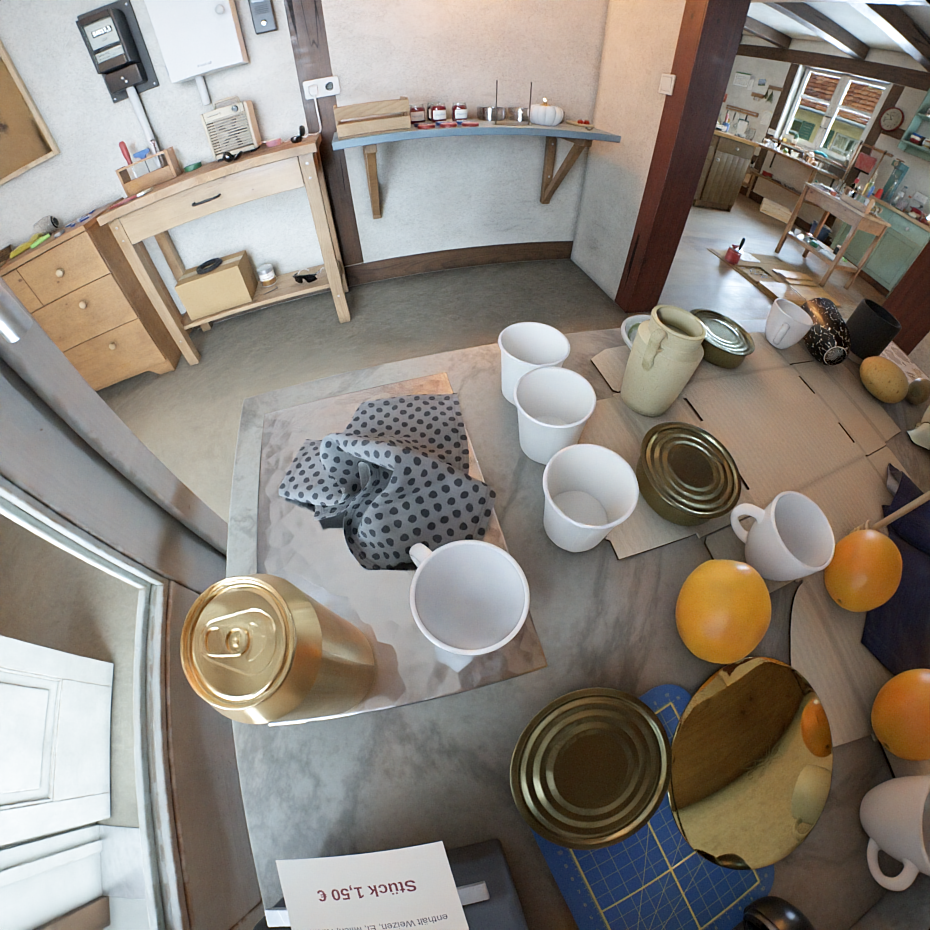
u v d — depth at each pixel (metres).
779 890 0.111
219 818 0.209
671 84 0.876
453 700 0.206
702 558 0.254
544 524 0.270
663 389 0.294
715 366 0.378
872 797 0.121
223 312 1.492
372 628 0.232
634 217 1.422
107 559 0.217
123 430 0.240
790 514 0.230
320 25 0.833
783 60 2.437
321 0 0.756
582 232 1.872
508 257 2.007
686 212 1.289
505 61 1.101
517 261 2.042
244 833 0.226
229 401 1.422
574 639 0.226
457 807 0.168
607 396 0.349
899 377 0.319
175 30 0.629
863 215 1.667
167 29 0.615
